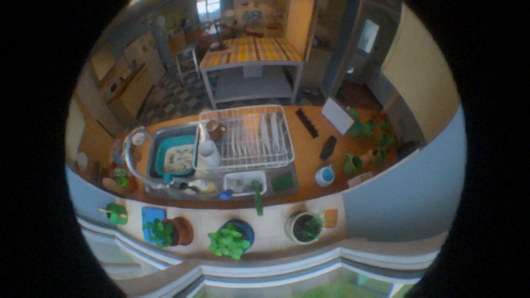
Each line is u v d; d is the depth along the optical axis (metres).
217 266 0.264
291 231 0.326
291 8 1.225
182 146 0.848
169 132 0.793
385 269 0.094
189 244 0.341
